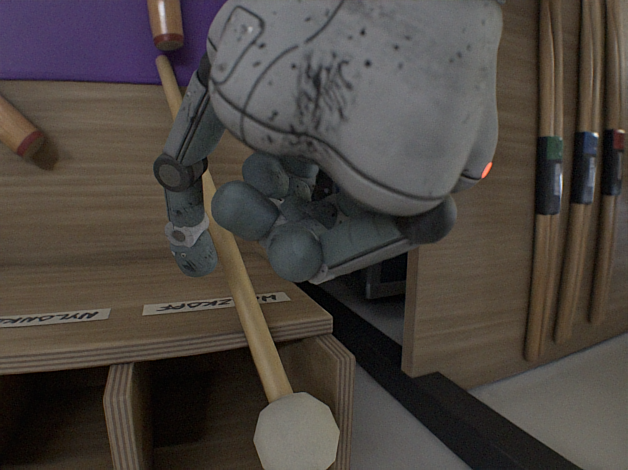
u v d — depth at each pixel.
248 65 0.084
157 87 0.350
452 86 0.082
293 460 0.150
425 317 0.332
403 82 0.081
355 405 0.357
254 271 0.325
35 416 0.290
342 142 0.089
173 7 0.315
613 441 0.280
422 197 0.091
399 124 0.083
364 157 0.086
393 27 0.080
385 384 0.373
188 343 0.193
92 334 0.188
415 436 0.310
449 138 0.086
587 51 0.360
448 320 0.343
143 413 0.215
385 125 0.083
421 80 0.081
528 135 0.354
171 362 0.376
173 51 0.348
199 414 0.315
